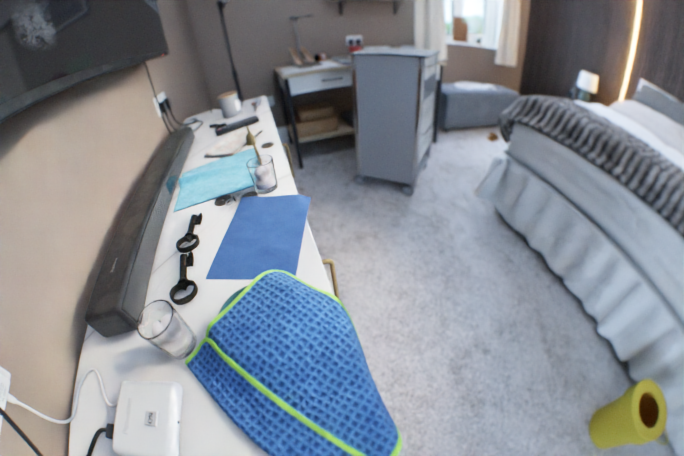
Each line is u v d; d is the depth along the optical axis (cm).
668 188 49.2
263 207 50.1
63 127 33.1
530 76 243.0
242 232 45.4
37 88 17.2
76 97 36.4
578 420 63.7
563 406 69.7
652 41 79.7
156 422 20.8
